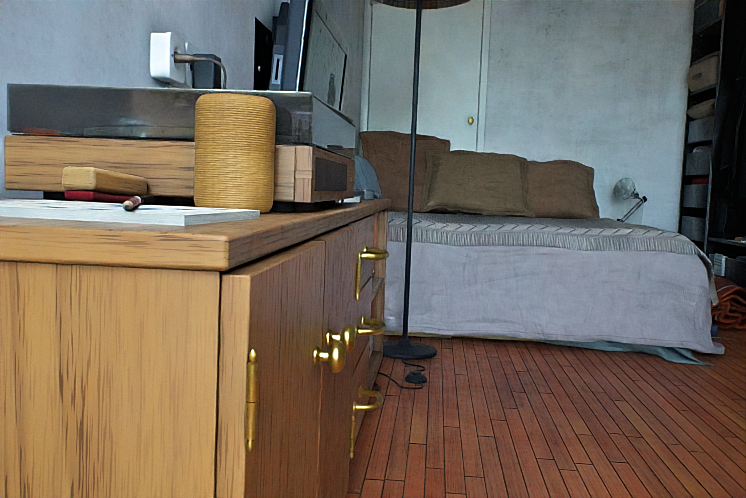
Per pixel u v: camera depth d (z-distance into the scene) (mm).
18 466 461
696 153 4446
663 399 2168
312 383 695
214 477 451
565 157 4725
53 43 1005
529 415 1956
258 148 706
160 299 445
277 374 533
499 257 2813
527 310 2798
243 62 1952
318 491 768
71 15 1050
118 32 1201
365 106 4809
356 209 1119
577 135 4708
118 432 454
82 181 672
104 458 456
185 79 1422
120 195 729
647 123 4665
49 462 459
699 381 2400
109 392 452
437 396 2099
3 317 455
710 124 4243
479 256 2817
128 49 1241
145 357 449
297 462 634
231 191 699
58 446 458
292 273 572
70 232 442
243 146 698
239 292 443
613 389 2254
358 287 1042
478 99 4770
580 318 2789
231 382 448
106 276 447
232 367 447
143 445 453
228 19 1801
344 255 896
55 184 795
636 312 2753
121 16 1210
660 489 1503
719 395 2240
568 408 2036
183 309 445
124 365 450
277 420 541
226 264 437
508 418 1923
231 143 695
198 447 450
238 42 1897
